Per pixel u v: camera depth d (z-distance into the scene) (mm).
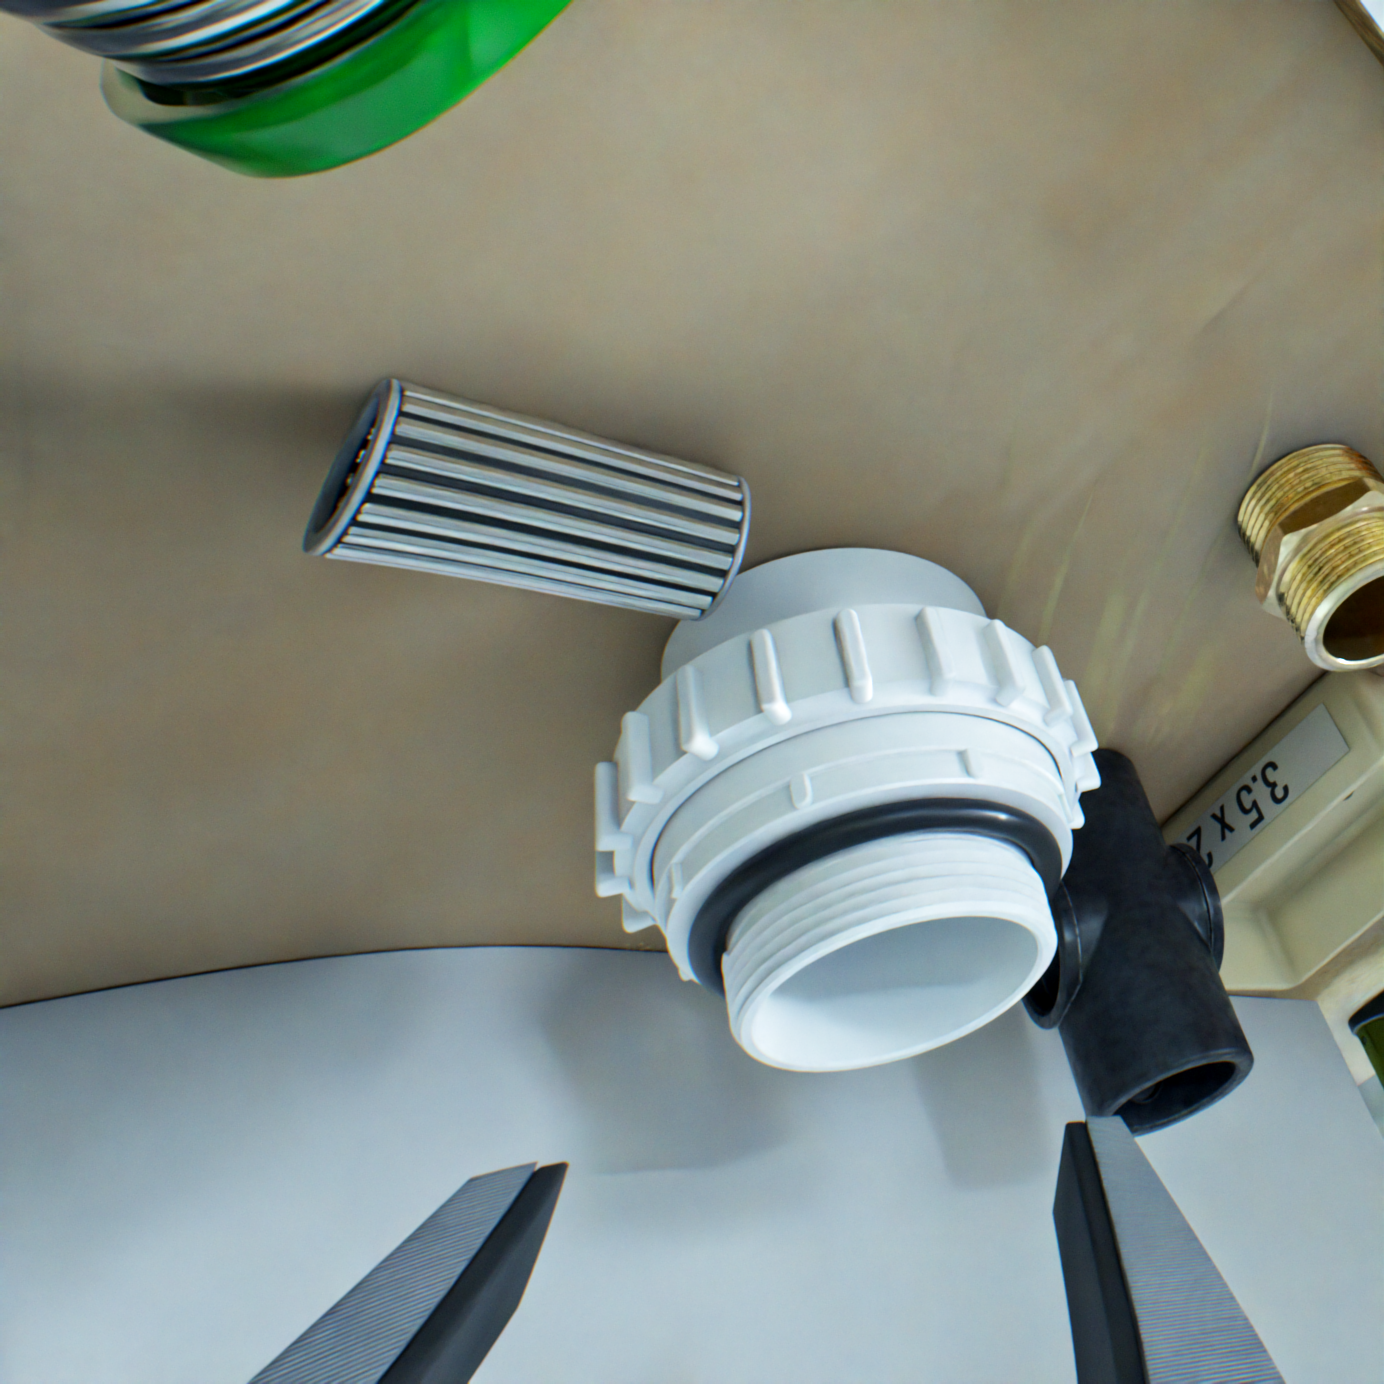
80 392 138
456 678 179
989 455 194
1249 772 290
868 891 153
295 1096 197
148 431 142
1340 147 181
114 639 158
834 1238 234
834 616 170
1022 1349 249
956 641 176
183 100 92
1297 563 212
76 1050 193
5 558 148
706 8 130
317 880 197
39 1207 184
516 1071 214
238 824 184
